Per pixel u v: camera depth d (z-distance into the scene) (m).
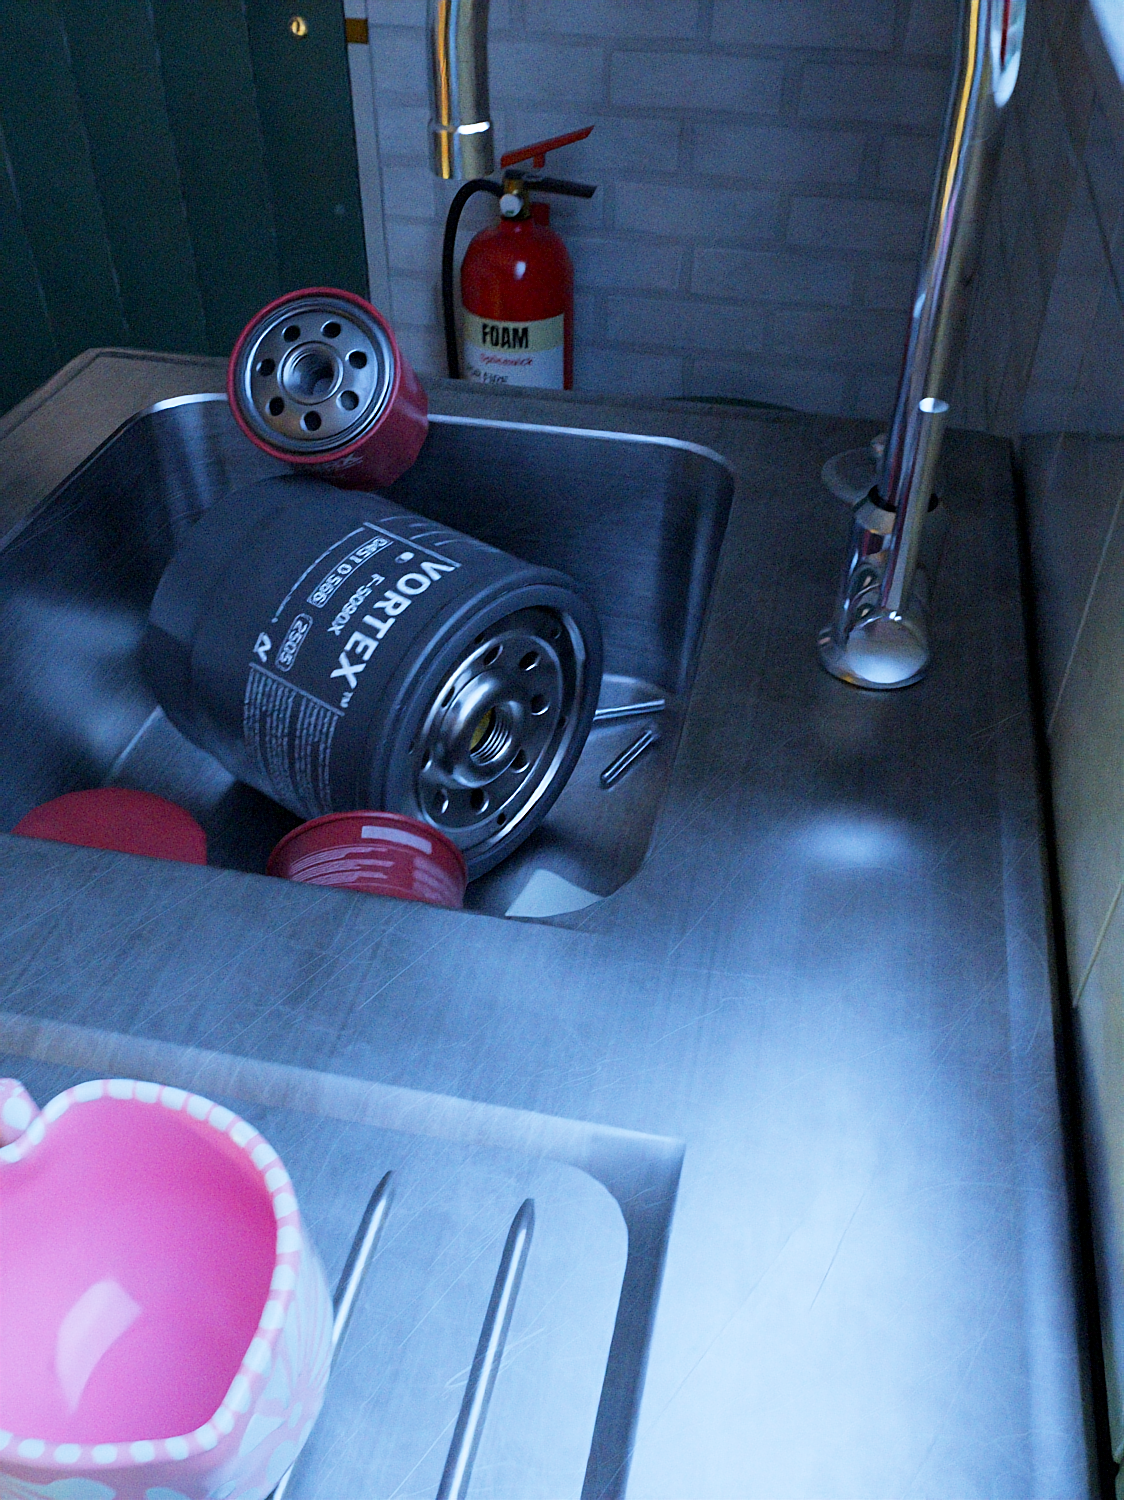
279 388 0.742
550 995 0.468
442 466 0.833
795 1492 0.343
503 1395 0.368
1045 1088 0.436
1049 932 0.490
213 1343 0.370
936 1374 0.366
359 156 1.742
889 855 0.522
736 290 1.745
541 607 0.699
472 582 0.656
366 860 0.624
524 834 0.765
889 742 0.575
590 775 0.821
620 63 1.603
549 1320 0.384
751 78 1.582
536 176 1.613
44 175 1.856
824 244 1.684
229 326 1.941
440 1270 0.396
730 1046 0.451
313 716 0.657
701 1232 0.399
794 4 1.524
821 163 1.625
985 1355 0.370
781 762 0.565
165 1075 0.448
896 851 0.523
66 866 0.517
